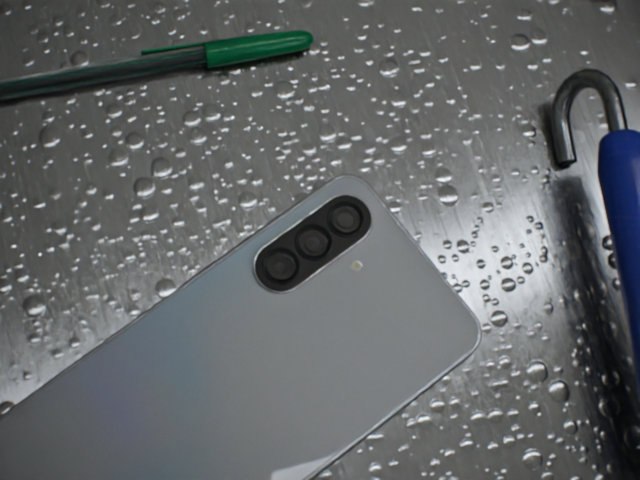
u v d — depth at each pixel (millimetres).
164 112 459
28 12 467
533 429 434
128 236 443
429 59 476
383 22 479
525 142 469
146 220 445
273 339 428
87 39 465
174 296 429
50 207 443
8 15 466
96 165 450
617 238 431
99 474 408
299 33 465
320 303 433
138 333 424
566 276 453
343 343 430
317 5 479
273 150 458
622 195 430
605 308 451
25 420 411
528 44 482
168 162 453
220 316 429
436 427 431
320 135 462
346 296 435
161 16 471
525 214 459
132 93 460
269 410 420
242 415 419
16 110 454
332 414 422
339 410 422
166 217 446
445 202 458
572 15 488
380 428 430
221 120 460
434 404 434
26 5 468
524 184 463
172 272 440
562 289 452
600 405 439
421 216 455
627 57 485
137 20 470
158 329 425
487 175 463
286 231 439
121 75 455
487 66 477
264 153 457
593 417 438
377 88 470
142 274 439
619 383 442
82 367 418
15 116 453
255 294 432
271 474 413
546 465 431
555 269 454
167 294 437
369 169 459
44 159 449
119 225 444
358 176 458
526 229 458
